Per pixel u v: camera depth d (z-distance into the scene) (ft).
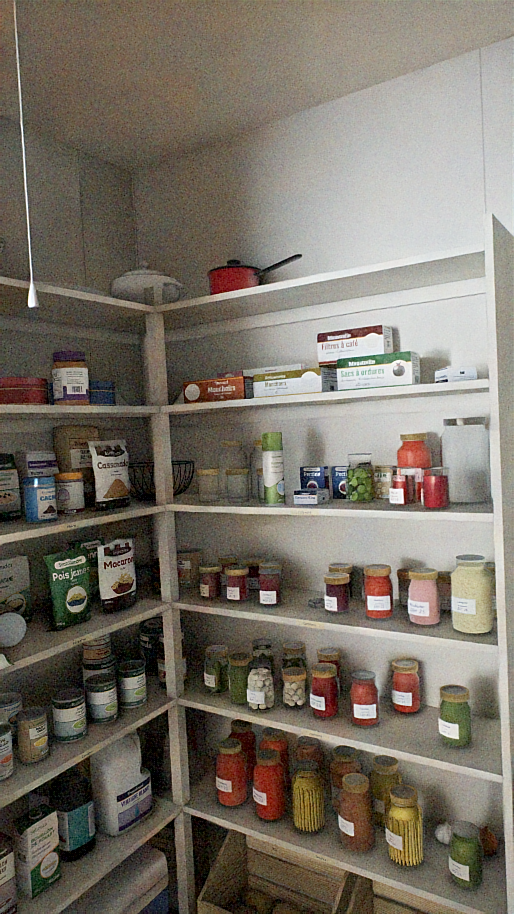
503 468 4.746
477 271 5.287
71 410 5.451
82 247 7.007
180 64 5.488
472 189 5.572
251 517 7.036
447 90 5.633
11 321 6.157
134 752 6.259
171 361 7.509
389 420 6.110
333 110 6.222
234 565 6.503
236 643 7.253
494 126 5.443
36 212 6.505
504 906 4.994
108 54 5.294
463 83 5.557
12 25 4.865
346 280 5.376
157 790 6.871
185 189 7.244
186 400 6.471
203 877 7.237
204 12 4.826
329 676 5.868
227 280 6.130
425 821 6.107
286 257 6.601
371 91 6.005
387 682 6.288
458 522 5.816
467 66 5.531
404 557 6.114
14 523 5.544
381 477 5.923
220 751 6.534
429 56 5.555
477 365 5.641
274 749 6.423
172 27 4.985
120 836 6.111
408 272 5.201
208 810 6.461
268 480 5.875
